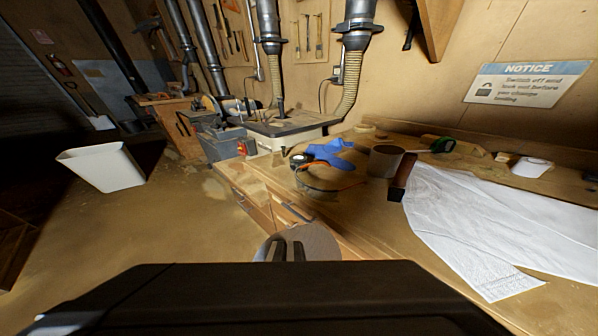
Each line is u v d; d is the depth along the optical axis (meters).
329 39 0.869
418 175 0.503
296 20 0.923
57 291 0.934
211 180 1.850
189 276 0.052
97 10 2.995
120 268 1.037
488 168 0.532
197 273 0.054
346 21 0.625
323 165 0.573
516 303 0.232
